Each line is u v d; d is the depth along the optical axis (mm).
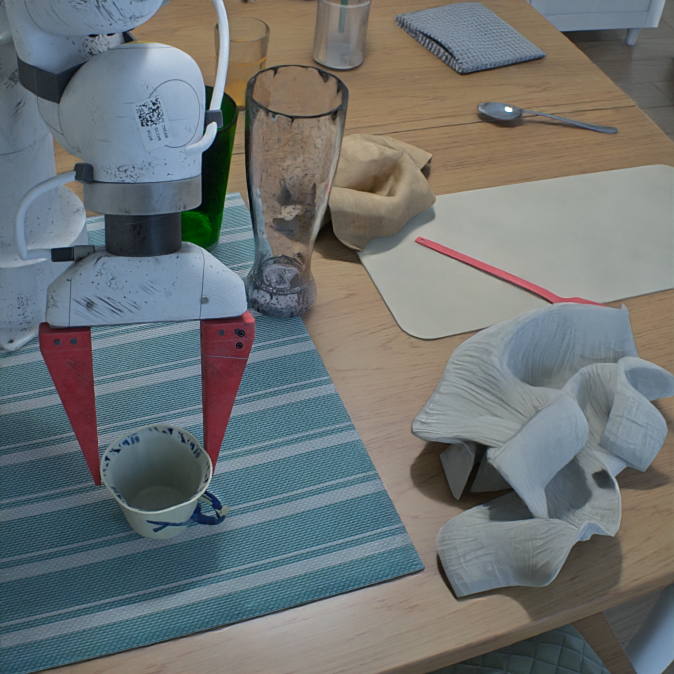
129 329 855
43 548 693
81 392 653
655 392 831
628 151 1143
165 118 591
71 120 614
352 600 695
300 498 749
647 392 831
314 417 806
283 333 869
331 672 653
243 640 663
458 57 1216
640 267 987
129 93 578
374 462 784
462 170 1075
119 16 555
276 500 746
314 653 662
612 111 1205
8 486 726
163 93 586
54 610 658
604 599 715
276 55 1212
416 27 1265
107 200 603
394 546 727
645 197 1076
